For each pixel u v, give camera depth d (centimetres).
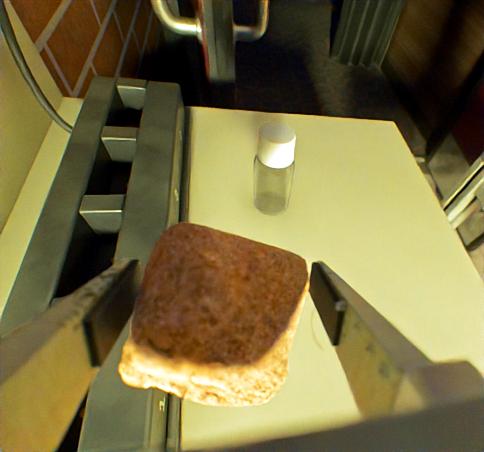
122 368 7.9
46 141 28.1
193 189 28.8
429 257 30.7
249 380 8.0
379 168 37.4
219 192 29.3
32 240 17.8
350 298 7.8
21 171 24.8
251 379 7.9
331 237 29.3
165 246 7.7
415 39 215.4
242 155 33.1
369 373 6.3
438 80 194.9
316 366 21.9
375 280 27.5
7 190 23.1
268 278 8.1
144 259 18.7
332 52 242.0
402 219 33.0
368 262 28.5
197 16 49.7
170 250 7.6
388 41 239.6
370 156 38.4
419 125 217.9
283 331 8.6
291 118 39.3
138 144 24.2
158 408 15.5
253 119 37.3
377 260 28.9
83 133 23.6
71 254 18.5
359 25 221.4
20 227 22.9
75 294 6.4
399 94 240.4
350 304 7.5
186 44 104.3
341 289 8.3
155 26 83.6
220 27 45.9
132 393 14.7
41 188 25.2
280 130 23.1
